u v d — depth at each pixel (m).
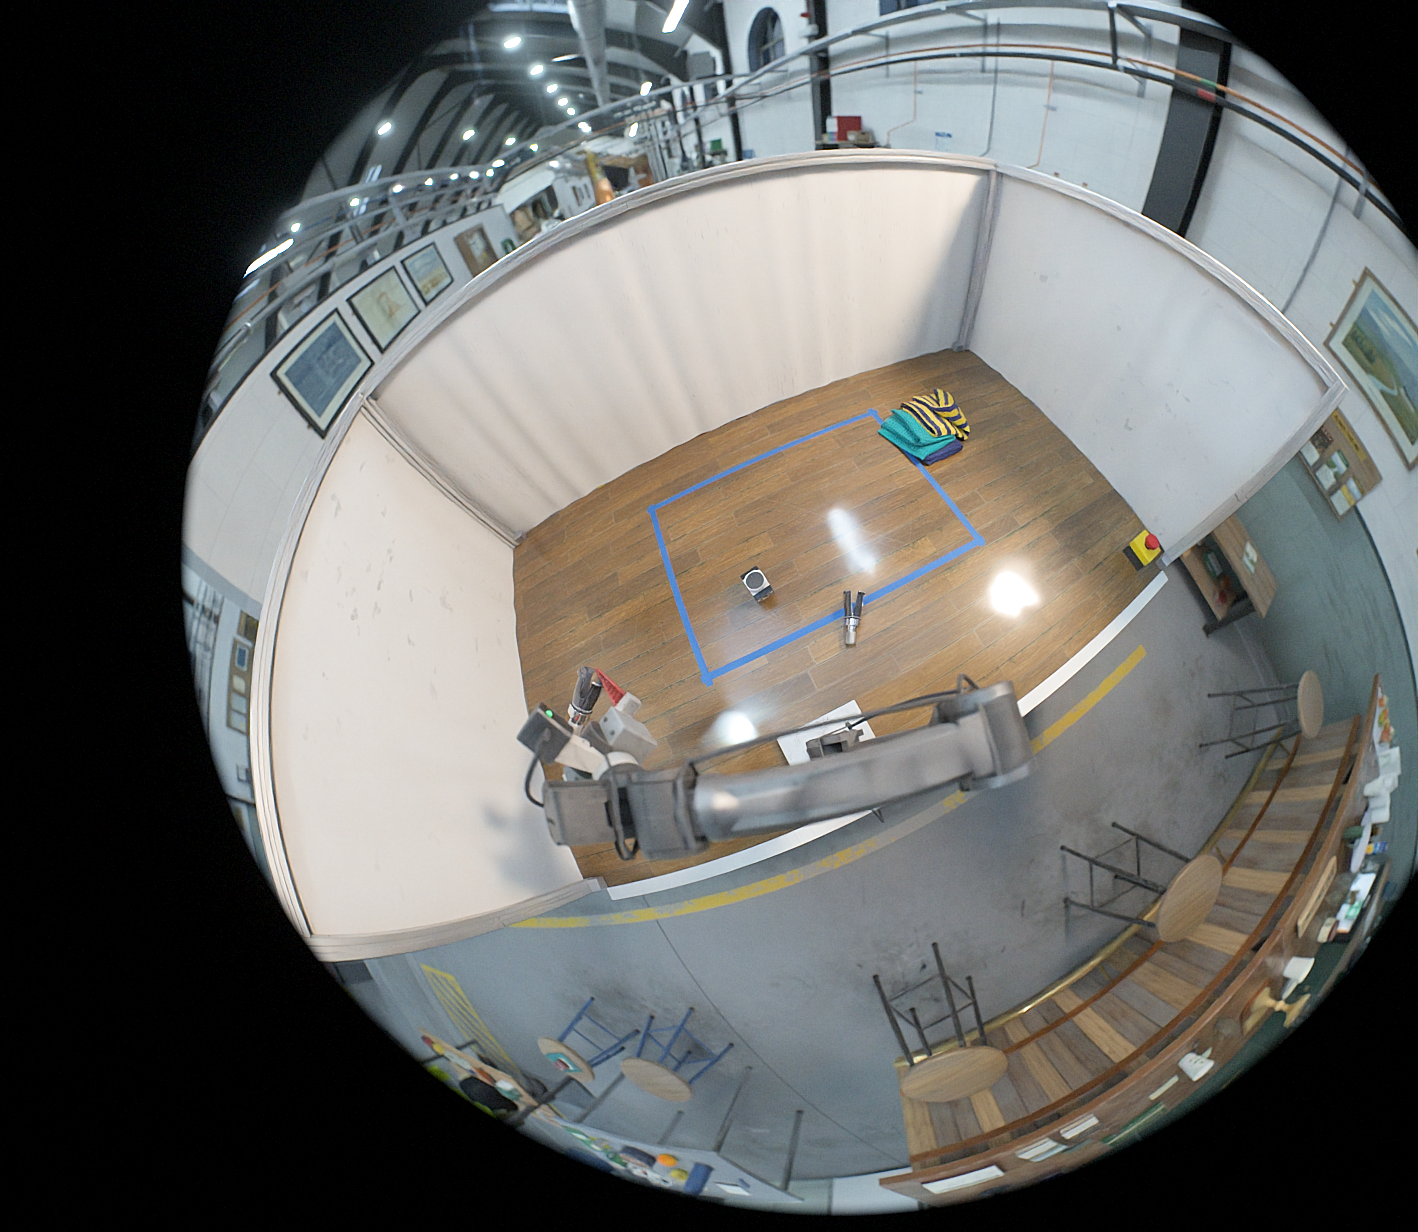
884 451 0.917
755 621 0.734
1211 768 1.131
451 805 0.296
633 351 0.674
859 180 0.543
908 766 0.245
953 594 0.744
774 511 0.848
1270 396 0.334
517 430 0.638
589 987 0.727
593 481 0.895
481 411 0.539
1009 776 0.241
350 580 0.248
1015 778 0.240
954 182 0.594
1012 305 0.856
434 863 0.190
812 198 0.550
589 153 3.118
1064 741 1.340
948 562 0.776
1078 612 0.710
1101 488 0.854
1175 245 0.337
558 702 0.655
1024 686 0.651
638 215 0.432
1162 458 0.669
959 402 0.998
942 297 0.929
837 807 0.229
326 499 0.200
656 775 0.224
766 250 0.625
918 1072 0.308
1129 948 0.672
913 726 0.633
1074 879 1.032
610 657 0.703
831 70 1.427
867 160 0.479
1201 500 0.603
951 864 1.148
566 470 0.807
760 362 0.881
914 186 0.587
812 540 0.811
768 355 0.875
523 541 0.849
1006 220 0.672
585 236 0.410
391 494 0.385
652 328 0.656
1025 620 0.710
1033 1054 0.365
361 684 0.219
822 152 0.439
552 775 0.578
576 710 0.386
